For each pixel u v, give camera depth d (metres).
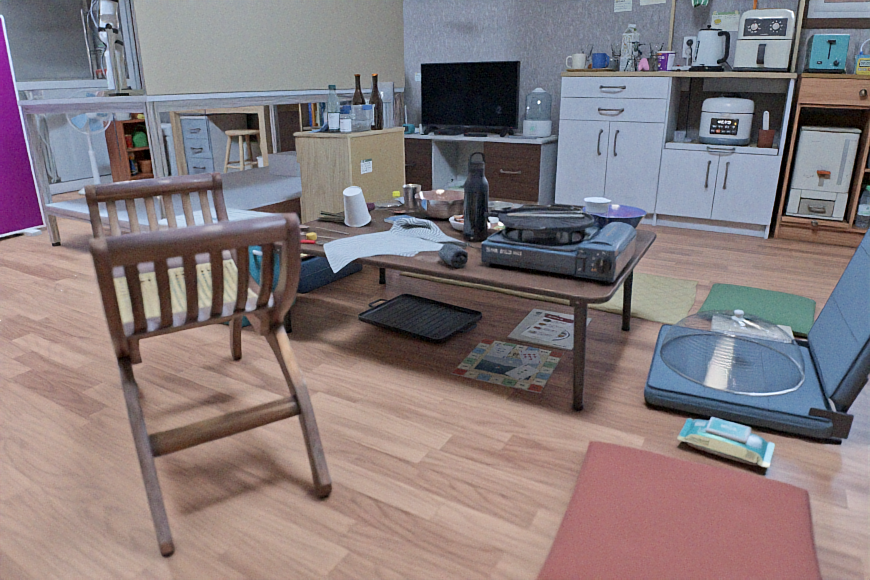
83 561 0.960
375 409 1.437
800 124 2.973
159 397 1.495
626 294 1.836
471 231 1.682
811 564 0.882
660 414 1.396
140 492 1.136
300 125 4.513
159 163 2.239
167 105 2.231
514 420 1.383
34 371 1.632
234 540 1.015
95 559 0.965
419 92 4.252
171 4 2.135
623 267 1.401
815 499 1.087
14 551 0.975
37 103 2.619
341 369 1.642
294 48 2.701
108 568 0.947
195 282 0.958
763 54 2.729
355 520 1.065
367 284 2.340
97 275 0.835
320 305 2.122
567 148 3.358
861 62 2.555
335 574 0.943
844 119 2.969
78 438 1.313
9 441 1.297
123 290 1.269
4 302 2.182
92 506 1.094
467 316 1.995
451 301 2.148
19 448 1.271
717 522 0.965
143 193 1.389
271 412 1.104
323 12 2.815
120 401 1.475
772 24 2.715
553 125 3.824
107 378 1.594
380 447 1.285
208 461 1.236
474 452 1.264
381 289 2.281
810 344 1.513
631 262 1.492
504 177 3.683
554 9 3.588
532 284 1.335
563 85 3.257
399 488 1.152
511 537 1.020
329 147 2.493
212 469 1.210
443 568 0.955
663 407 1.419
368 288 2.294
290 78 2.715
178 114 4.867
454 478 1.180
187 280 0.946
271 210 3.764
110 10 2.925
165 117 5.274
